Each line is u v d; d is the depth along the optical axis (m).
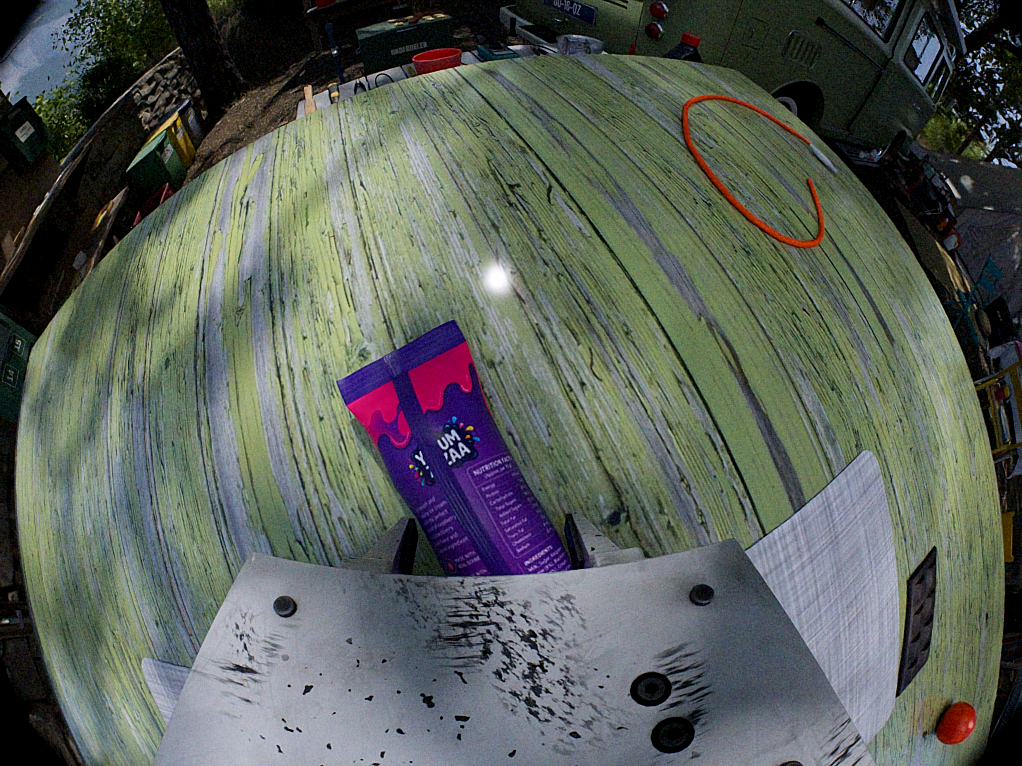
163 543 0.124
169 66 1.283
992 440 1.014
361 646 0.055
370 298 0.185
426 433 0.127
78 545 0.100
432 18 1.518
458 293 0.187
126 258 0.204
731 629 0.055
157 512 0.130
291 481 0.148
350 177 0.222
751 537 0.145
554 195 0.216
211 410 0.158
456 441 0.127
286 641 0.051
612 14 0.949
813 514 0.146
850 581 0.128
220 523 0.136
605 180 0.225
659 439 0.163
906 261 0.242
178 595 0.113
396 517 0.147
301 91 1.891
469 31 2.269
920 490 0.146
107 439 0.140
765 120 0.304
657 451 0.161
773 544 0.142
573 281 0.192
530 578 0.078
